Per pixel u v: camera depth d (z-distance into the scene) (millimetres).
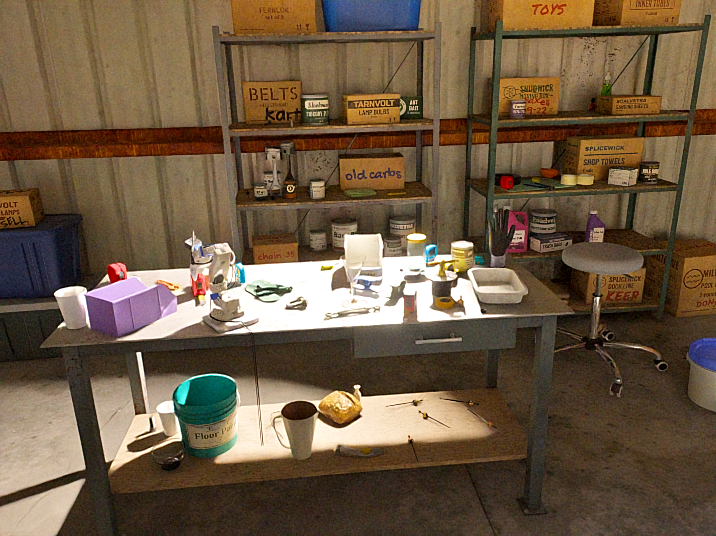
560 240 3705
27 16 3577
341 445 2287
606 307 3800
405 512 2267
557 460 2543
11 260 3377
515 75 3975
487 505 2294
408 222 3760
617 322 3865
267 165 4000
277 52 3781
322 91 3882
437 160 3366
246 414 2540
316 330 1933
